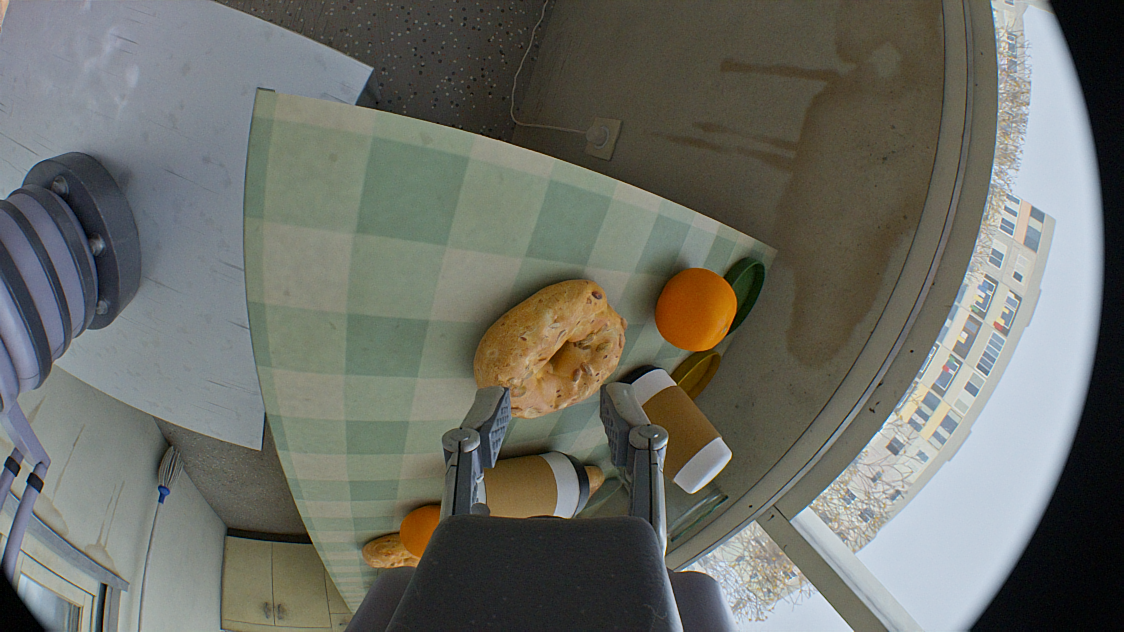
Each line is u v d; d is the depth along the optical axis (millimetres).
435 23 770
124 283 183
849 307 207
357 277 131
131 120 161
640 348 237
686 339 183
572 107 716
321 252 121
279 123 95
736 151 350
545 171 144
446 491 64
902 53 129
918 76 119
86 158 137
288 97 92
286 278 119
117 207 170
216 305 272
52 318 84
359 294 135
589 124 651
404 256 136
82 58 97
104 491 344
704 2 378
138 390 248
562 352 182
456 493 63
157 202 205
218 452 1041
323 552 233
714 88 379
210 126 207
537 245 159
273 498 1301
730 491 273
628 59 550
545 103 836
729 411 311
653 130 489
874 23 149
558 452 244
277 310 122
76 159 123
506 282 161
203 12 158
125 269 183
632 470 77
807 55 242
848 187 215
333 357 142
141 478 598
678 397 211
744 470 268
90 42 96
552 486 202
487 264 153
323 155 106
